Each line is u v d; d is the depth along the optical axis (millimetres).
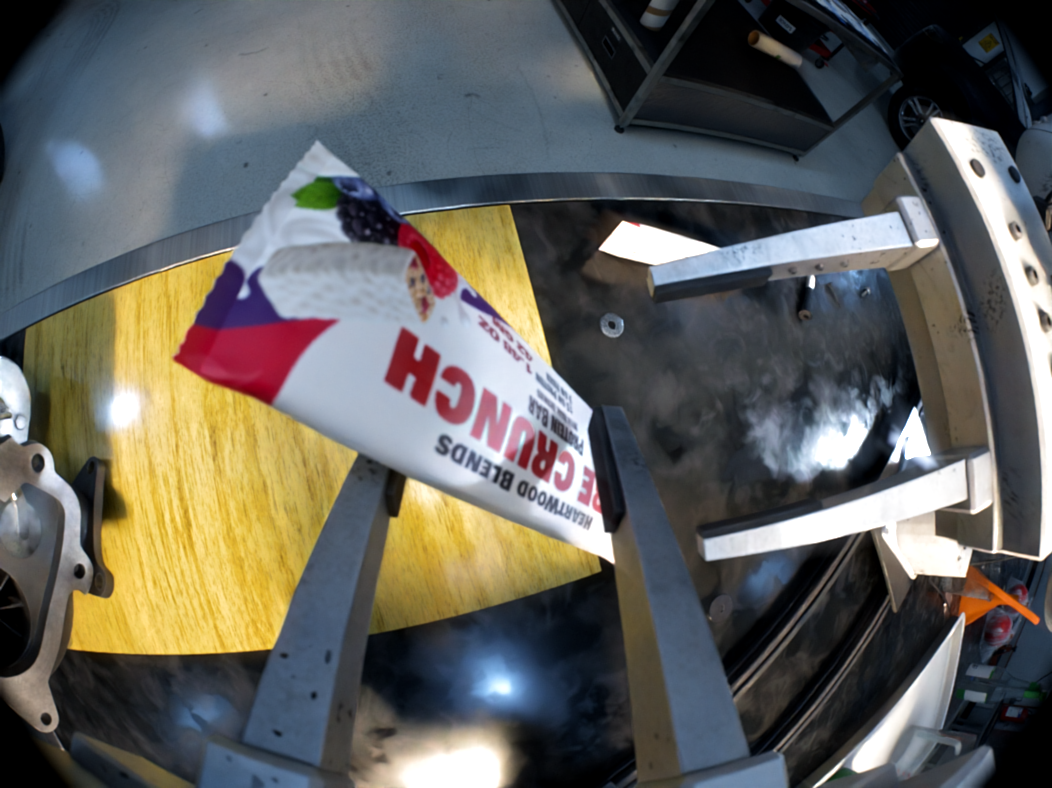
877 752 316
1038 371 52
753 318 354
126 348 220
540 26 1477
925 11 2838
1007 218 57
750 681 269
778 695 295
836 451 357
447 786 219
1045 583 2040
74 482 182
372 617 236
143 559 199
